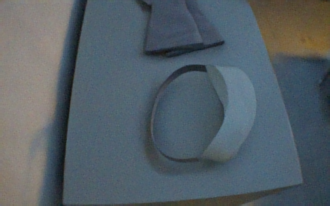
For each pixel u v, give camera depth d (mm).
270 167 362
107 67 487
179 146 397
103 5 578
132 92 453
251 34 483
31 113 377
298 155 1766
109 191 376
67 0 550
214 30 486
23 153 341
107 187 379
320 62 2112
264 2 2536
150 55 487
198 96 433
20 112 348
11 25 337
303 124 1872
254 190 349
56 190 418
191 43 461
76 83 479
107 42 518
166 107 431
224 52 470
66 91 516
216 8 527
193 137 401
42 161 390
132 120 428
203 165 378
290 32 2309
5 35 323
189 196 359
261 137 386
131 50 499
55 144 442
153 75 465
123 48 504
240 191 352
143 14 544
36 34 410
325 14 2376
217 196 353
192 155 387
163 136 408
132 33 521
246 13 511
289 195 1642
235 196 377
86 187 382
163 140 405
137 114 432
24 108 359
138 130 418
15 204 300
